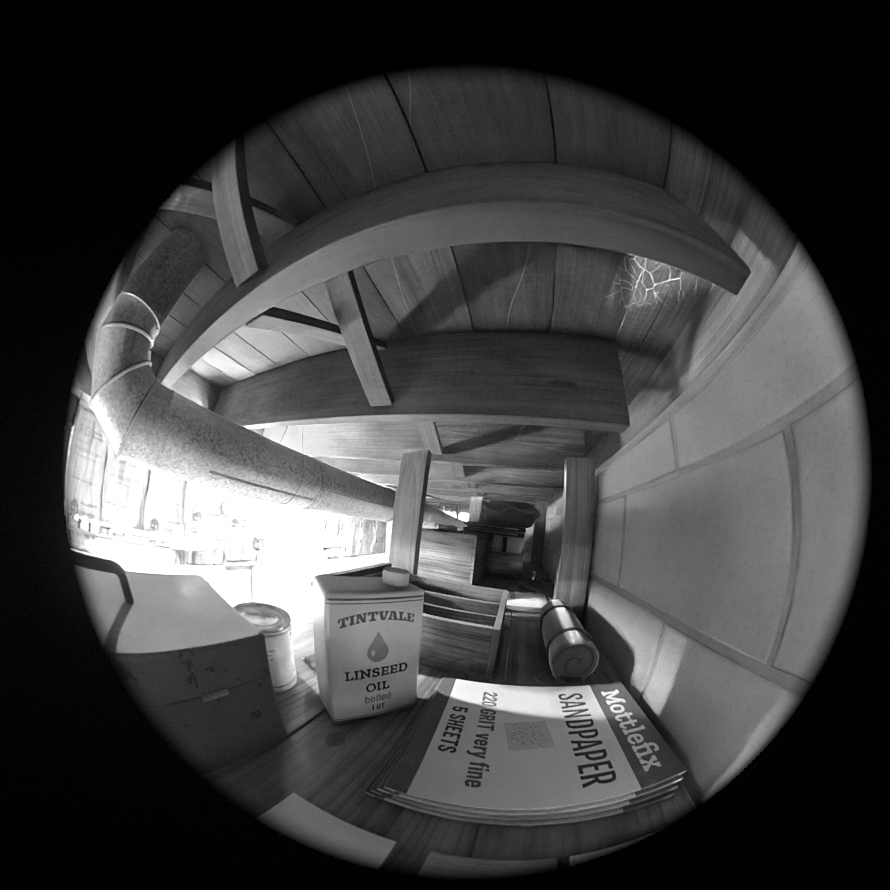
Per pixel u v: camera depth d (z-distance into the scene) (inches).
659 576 11.28
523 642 19.23
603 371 19.17
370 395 21.04
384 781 3.61
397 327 22.44
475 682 11.67
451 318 20.91
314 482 28.21
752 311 5.89
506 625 23.42
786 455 3.27
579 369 19.62
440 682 11.53
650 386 23.54
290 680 7.89
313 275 6.99
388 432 40.18
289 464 24.14
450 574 35.01
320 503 30.55
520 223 5.10
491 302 18.49
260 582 68.43
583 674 11.98
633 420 29.16
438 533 36.64
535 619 25.38
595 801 2.12
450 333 23.08
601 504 24.77
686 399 10.95
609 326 18.23
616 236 4.57
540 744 6.14
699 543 8.16
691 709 4.12
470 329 22.24
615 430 19.12
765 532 4.06
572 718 7.70
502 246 12.77
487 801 3.07
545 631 17.58
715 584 6.31
